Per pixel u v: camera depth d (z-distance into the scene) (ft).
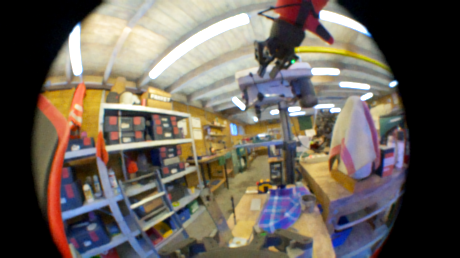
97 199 1.556
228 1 0.960
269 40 0.425
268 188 1.591
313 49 1.901
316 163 1.914
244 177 10.256
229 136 13.911
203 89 6.561
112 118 2.107
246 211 1.279
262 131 20.694
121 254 1.563
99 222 1.385
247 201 1.531
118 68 2.336
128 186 2.894
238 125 18.078
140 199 2.861
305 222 0.731
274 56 0.532
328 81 4.024
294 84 1.811
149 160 4.724
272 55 0.530
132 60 2.394
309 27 0.174
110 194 1.831
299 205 0.973
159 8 0.761
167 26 1.584
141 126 3.065
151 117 3.564
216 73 5.168
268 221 0.958
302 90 1.724
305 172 1.803
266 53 0.577
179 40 2.289
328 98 7.183
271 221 0.937
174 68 4.004
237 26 2.046
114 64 1.992
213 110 10.795
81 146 1.229
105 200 1.643
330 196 0.744
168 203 3.225
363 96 3.464
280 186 1.562
